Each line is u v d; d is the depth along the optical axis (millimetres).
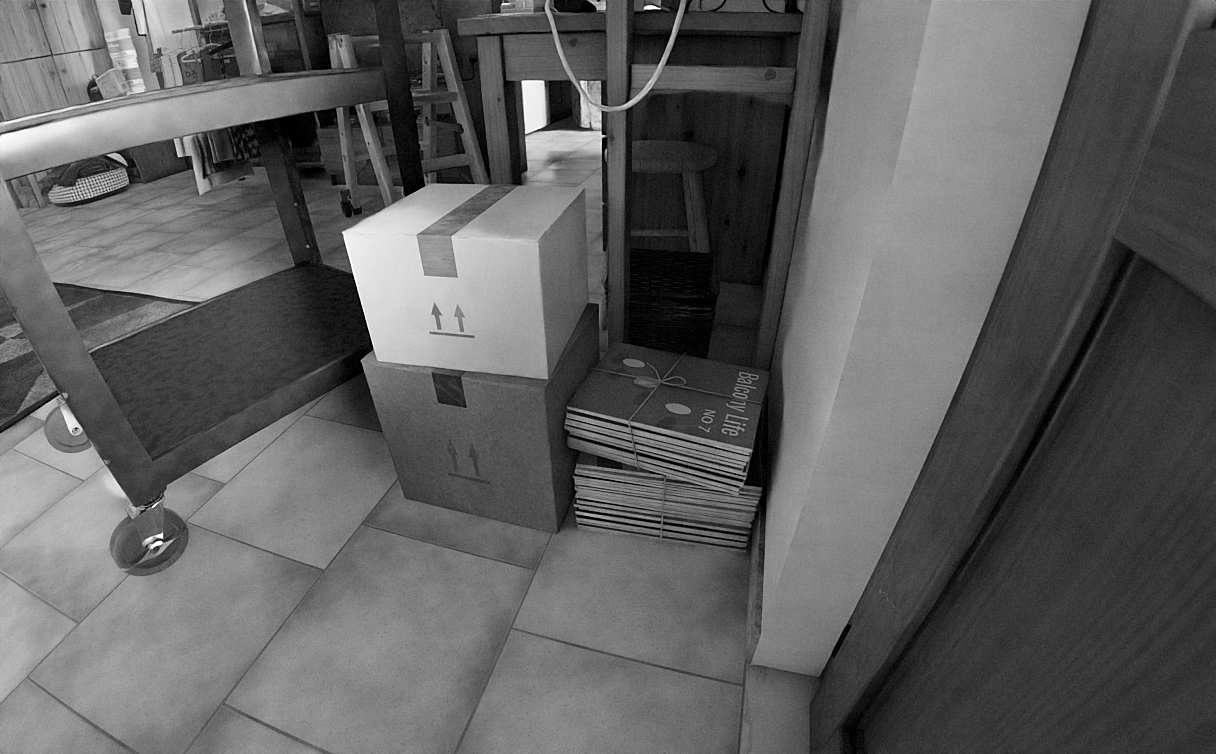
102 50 3162
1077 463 250
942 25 279
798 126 702
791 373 740
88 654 650
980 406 322
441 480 869
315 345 1014
